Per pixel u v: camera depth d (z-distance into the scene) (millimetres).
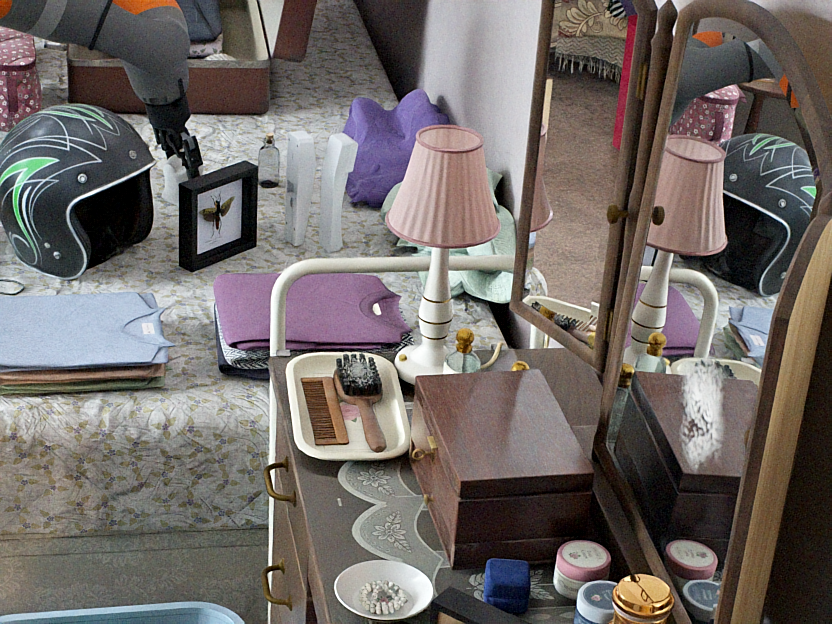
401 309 3105
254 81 3729
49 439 2763
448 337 3029
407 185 2390
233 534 2945
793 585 1973
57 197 3008
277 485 2644
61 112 3046
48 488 2807
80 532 2860
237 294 2932
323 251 3266
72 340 2840
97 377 2789
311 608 2380
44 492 2810
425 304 2488
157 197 3415
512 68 3093
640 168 2127
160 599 2988
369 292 2993
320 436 2391
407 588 2124
